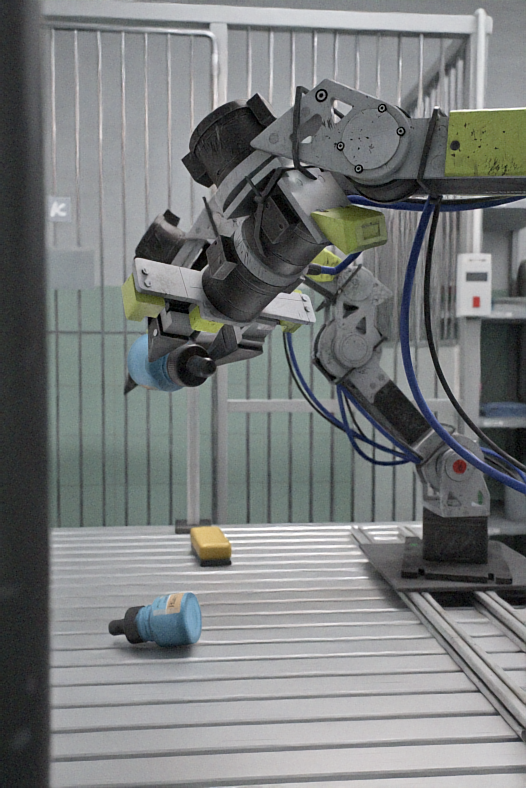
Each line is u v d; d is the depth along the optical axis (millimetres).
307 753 569
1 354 167
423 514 970
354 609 887
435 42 3108
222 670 716
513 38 3137
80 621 846
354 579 1012
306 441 3143
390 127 474
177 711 635
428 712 636
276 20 1815
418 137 480
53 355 3028
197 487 1269
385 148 476
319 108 490
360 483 3014
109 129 3004
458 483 949
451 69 2063
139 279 547
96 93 2992
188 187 3044
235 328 630
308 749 584
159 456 3089
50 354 3027
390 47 3092
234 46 3033
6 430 168
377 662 736
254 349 634
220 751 578
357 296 918
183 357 630
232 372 3099
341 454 3160
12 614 170
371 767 551
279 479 3140
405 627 829
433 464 952
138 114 3011
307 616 862
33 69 168
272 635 804
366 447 2910
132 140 3014
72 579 1002
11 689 171
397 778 537
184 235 910
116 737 593
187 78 3022
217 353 648
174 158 3033
